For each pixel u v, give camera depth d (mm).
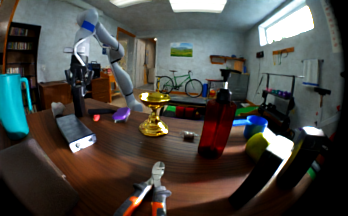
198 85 3546
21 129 99
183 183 129
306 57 460
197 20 2719
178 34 3640
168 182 134
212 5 1815
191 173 152
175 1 1910
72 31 1638
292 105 641
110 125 326
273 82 1399
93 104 491
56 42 1336
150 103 282
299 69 642
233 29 2784
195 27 3278
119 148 222
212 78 3378
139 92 3744
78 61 324
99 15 2190
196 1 1797
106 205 68
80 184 89
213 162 172
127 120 379
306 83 452
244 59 2761
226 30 3015
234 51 3057
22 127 105
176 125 362
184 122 384
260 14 1453
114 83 3144
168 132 316
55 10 1124
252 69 2394
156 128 306
